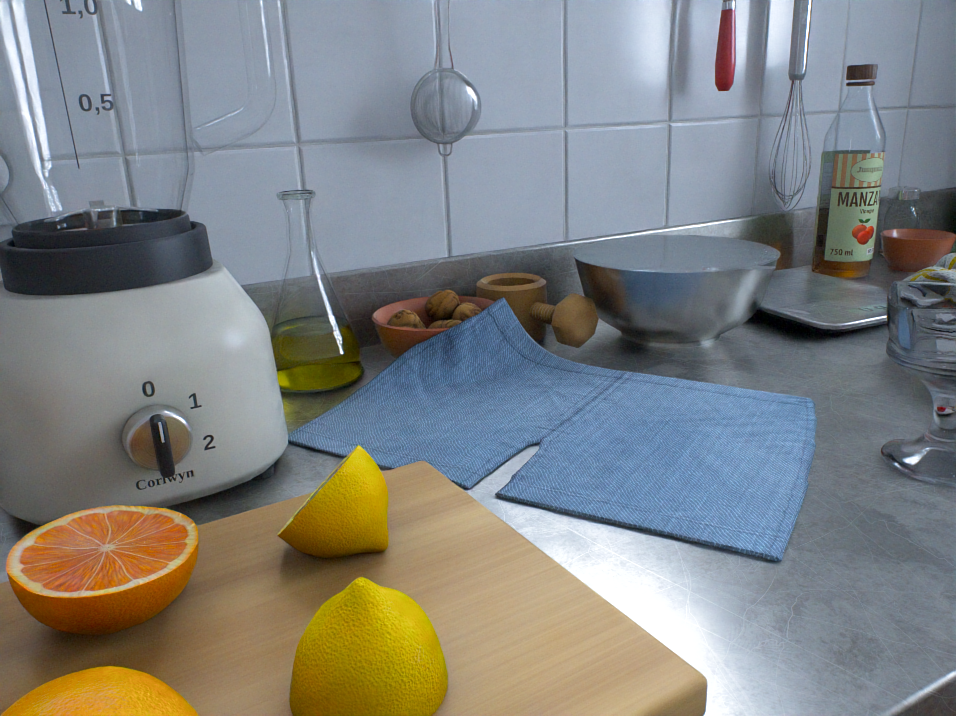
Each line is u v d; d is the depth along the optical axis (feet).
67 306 1.423
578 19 2.732
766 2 3.127
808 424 1.832
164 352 1.470
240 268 2.392
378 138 2.502
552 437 1.818
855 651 1.100
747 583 1.262
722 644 1.125
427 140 2.579
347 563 1.247
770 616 1.181
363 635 0.901
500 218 2.788
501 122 2.691
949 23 3.688
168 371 1.474
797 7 3.045
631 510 1.482
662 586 1.264
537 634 1.062
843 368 2.222
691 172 3.160
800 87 3.137
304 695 0.908
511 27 2.618
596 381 2.171
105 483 1.462
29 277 1.456
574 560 1.345
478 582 1.183
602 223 3.011
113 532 1.146
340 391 2.204
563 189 2.892
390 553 1.270
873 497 1.513
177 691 0.984
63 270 1.441
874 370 2.196
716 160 3.208
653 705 0.932
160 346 1.468
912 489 1.537
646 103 2.964
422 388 2.149
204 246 1.635
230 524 1.381
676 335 2.383
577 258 2.487
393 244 2.615
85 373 1.408
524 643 1.045
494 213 2.770
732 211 3.327
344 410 2.023
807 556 1.329
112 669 0.858
